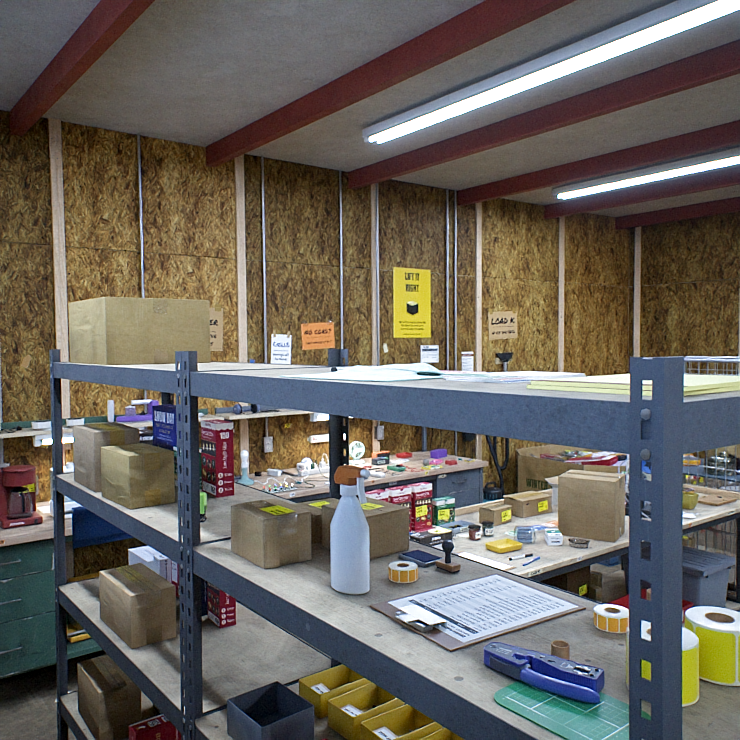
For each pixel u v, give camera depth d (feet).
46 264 14.127
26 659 11.855
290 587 4.652
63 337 14.300
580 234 24.573
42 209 14.055
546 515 13.187
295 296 17.645
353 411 3.774
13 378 13.829
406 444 20.024
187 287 15.919
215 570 5.193
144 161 15.251
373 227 18.991
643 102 12.105
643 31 9.659
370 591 4.564
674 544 2.436
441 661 3.567
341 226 18.316
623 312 26.287
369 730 5.126
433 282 20.462
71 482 8.271
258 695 5.622
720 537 20.542
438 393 3.246
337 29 10.138
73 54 10.310
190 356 5.562
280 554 5.086
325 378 4.264
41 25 10.016
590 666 3.321
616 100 12.297
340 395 3.864
